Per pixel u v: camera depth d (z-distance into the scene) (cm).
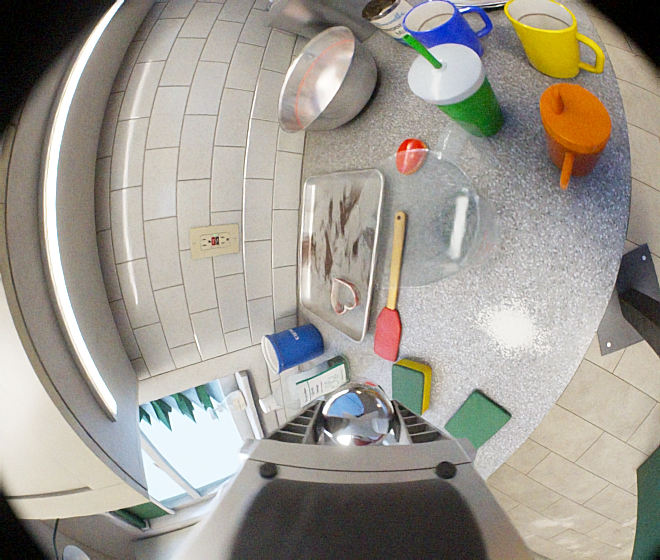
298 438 9.4
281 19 14.1
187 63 16.9
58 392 7.9
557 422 80.5
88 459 9.3
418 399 35.0
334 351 56.3
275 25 15.9
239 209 43.4
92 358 17.7
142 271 33.1
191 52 15.3
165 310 39.6
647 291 37.5
